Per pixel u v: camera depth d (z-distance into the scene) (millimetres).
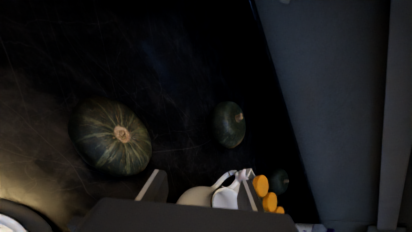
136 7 205
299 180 480
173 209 75
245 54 299
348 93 295
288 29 265
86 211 188
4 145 145
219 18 276
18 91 148
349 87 288
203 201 210
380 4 213
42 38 155
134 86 211
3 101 143
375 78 267
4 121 144
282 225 77
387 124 292
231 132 277
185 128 267
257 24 263
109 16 188
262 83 324
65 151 172
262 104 356
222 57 308
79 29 172
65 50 166
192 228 69
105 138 147
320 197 522
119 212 70
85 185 186
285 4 246
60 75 165
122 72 201
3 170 146
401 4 197
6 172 147
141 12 209
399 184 367
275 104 345
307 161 440
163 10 228
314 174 463
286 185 431
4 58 141
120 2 194
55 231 172
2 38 140
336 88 297
